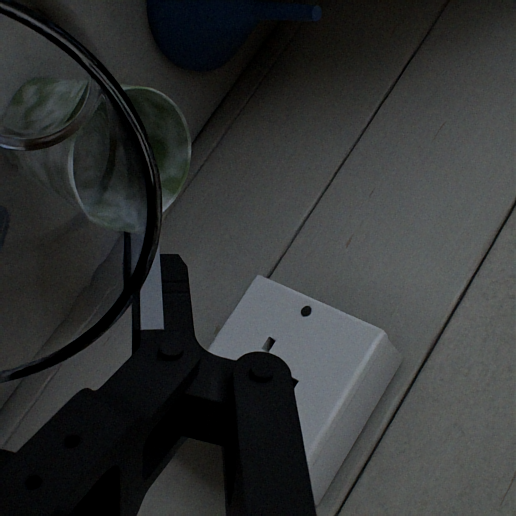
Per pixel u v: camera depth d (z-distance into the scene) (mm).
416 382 319
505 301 317
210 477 348
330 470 307
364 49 465
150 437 139
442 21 440
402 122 411
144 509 359
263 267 406
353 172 410
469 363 310
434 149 387
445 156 380
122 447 112
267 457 116
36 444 106
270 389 128
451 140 384
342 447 308
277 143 459
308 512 108
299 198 421
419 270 350
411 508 290
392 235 370
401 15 464
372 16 479
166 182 391
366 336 304
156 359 131
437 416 305
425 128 399
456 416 301
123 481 119
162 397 123
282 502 109
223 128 499
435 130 394
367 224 383
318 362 310
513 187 348
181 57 457
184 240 455
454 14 438
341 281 372
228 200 454
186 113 491
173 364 130
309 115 458
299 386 308
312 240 398
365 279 364
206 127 510
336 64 472
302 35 510
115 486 119
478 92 393
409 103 416
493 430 290
